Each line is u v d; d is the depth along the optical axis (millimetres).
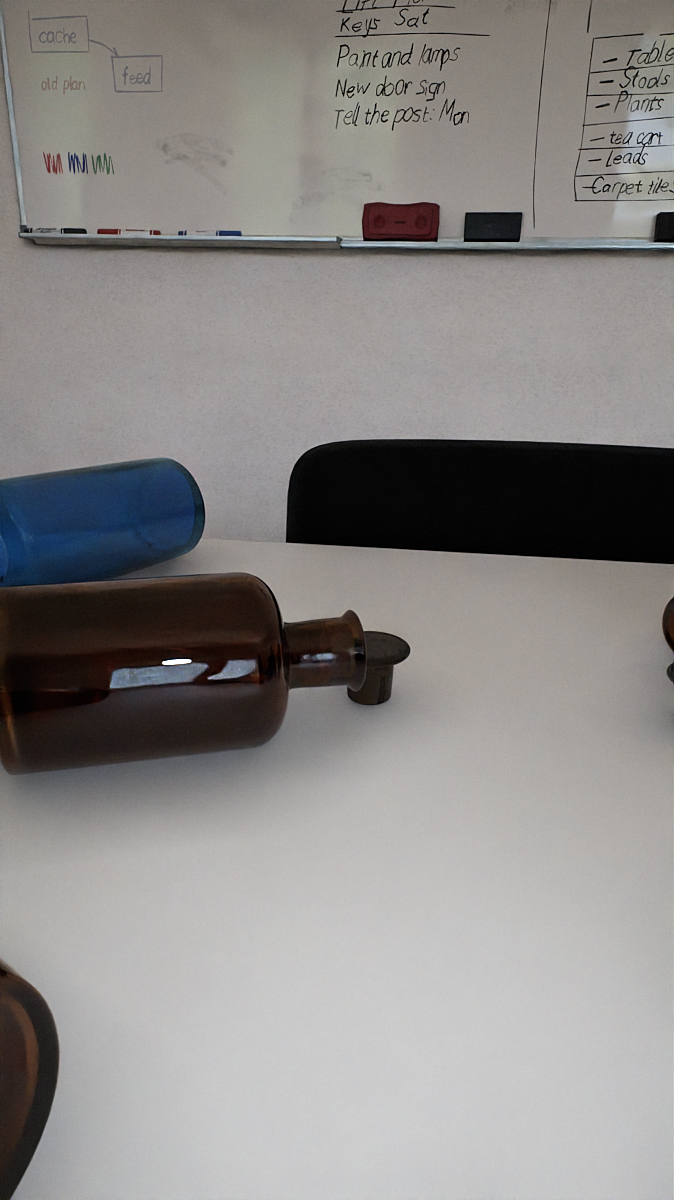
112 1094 226
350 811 351
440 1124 219
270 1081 230
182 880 307
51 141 1719
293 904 296
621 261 1654
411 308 1743
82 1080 229
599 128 1566
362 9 1558
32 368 1912
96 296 1833
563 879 312
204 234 1690
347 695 453
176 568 661
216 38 1610
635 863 322
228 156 1678
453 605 592
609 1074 234
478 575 659
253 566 670
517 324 1723
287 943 278
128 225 1752
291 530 763
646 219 1605
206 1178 205
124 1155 210
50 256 1819
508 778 377
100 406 1919
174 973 265
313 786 368
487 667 492
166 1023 247
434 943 280
